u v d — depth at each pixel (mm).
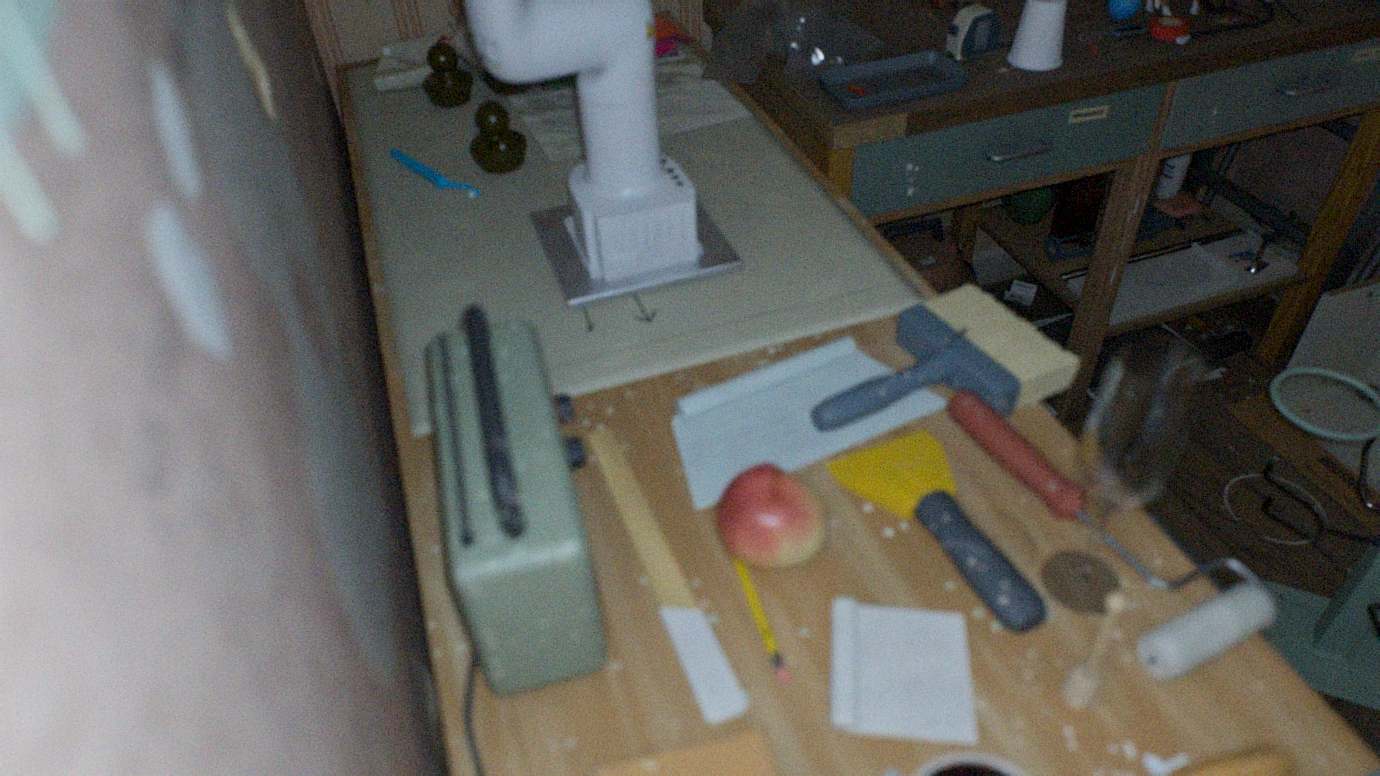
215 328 384
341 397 709
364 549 627
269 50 834
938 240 1795
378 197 1187
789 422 852
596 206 984
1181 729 624
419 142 1296
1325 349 1915
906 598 709
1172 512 1795
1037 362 849
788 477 711
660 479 809
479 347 650
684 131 1293
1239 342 2102
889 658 668
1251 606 656
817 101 1348
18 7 262
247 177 555
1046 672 659
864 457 815
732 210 1134
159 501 270
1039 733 626
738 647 683
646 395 891
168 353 315
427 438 857
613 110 936
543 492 606
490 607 582
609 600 717
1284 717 628
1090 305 1778
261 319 486
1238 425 1962
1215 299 1890
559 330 970
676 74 1434
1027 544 743
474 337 660
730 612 705
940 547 744
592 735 636
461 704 656
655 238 997
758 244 1077
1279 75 1551
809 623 696
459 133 1313
